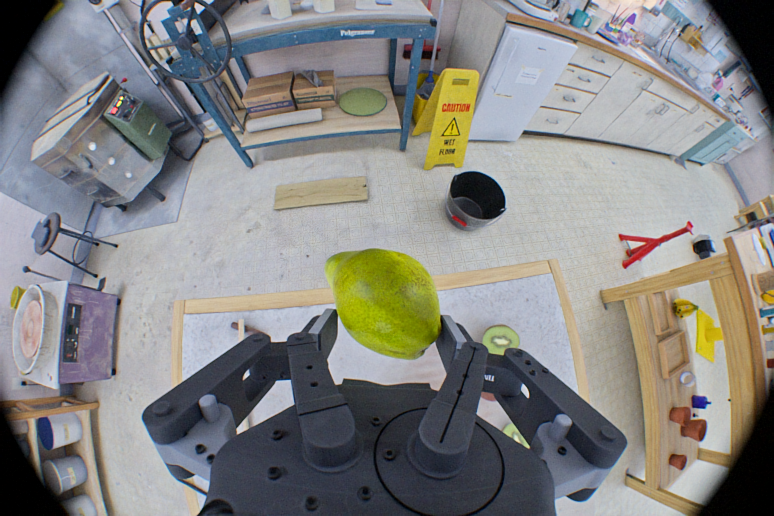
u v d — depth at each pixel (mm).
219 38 688
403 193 1409
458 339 103
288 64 1360
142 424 859
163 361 1004
